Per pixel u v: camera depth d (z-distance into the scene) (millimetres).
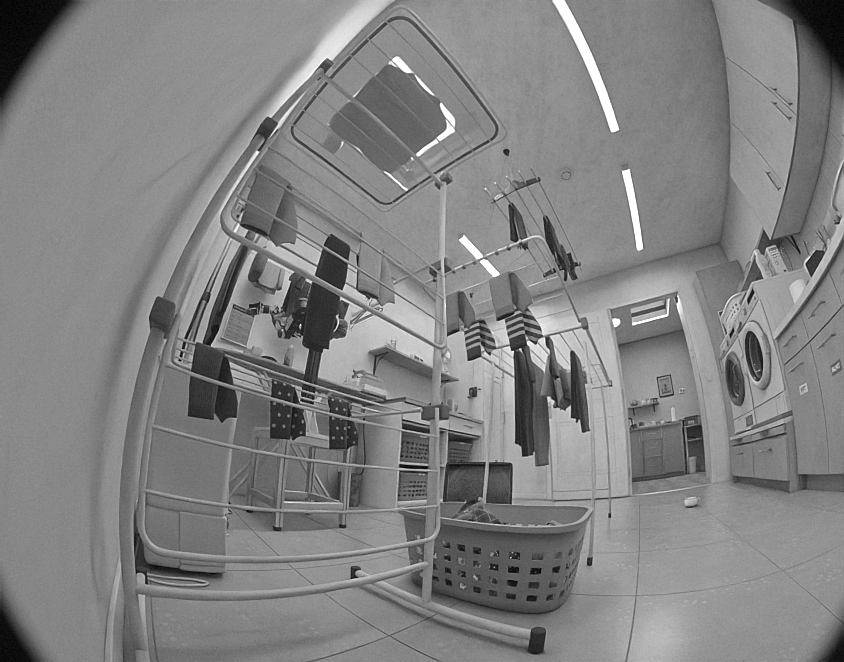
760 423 1068
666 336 4498
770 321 939
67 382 98
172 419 514
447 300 1136
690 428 3726
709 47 602
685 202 1972
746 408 1379
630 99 1306
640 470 3895
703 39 579
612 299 3157
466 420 3043
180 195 270
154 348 266
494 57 1287
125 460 208
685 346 4183
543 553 573
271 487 1883
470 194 2455
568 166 2019
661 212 2190
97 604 95
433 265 861
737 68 433
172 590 201
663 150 1585
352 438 697
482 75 1424
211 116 201
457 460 2940
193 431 552
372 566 858
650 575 564
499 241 3005
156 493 213
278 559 305
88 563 106
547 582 526
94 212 80
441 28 1127
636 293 2955
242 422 1827
